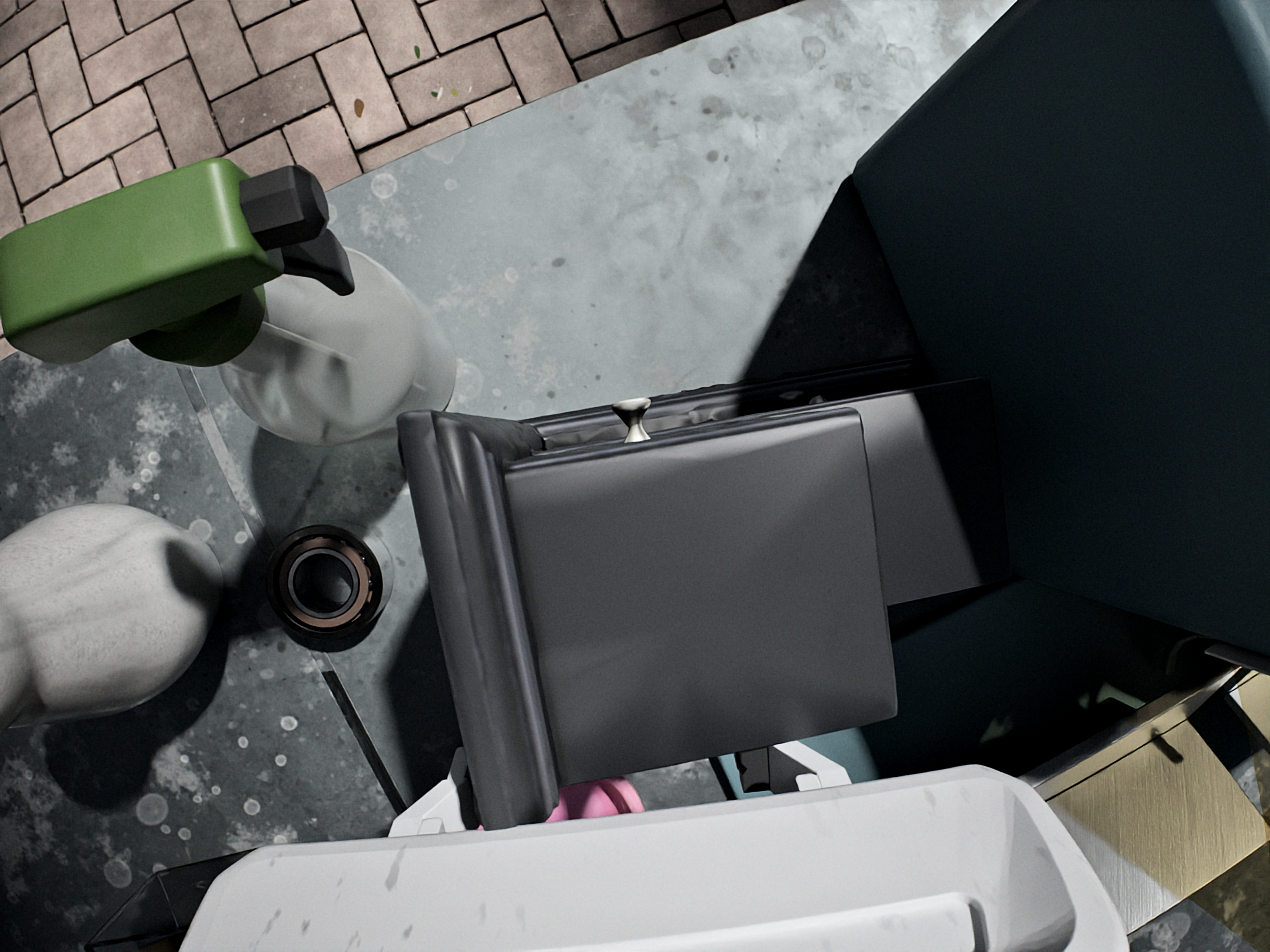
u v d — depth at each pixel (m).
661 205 0.387
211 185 0.140
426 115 1.221
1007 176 0.267
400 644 0.394
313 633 0.366
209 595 0.337
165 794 0.390
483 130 0.376
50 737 0.381
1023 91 0.237
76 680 0.255
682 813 0.168
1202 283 0.202
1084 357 0.271
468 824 0.202
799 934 0.135
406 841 0.167
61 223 0.139
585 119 0.380
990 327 0.324
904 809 0.160
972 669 0.410
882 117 0.393
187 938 0.141
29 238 0.139
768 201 0.392
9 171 1.165
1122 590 0.307
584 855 0.158
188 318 0.178
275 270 0.159
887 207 0.363
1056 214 0.251
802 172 0.392
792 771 0.196
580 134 0.381
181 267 0.142
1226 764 0.433
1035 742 0.412
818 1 0.385
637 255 0.388
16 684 0.221
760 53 0.385
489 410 0.388
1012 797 0.156
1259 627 0.233
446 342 0.357
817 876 0.145
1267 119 0.158
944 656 0.408
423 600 0.393
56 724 0.381
